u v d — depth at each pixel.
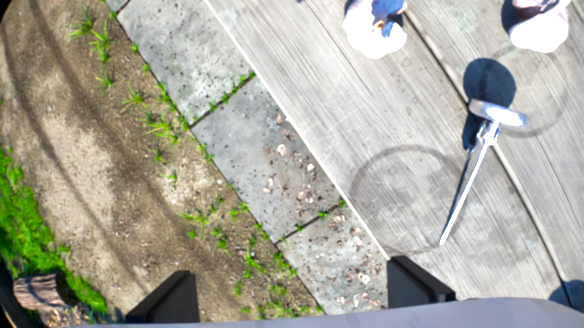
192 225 1.238
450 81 0.268
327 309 1.195
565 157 0.250
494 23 0.241
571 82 0.237
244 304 1.267
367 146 0.282
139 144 1.202
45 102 1.271
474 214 0.275
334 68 0.274
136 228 1.286
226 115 1.116
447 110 0.263
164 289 0.088
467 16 0.245
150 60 1.132
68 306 1.412
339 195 1.097
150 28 1.108
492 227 0.274
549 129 0.249
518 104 0.250
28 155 1.349
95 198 1.309
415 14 0.253
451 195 0.276
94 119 1.235
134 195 1.262
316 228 1.137
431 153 0.272
